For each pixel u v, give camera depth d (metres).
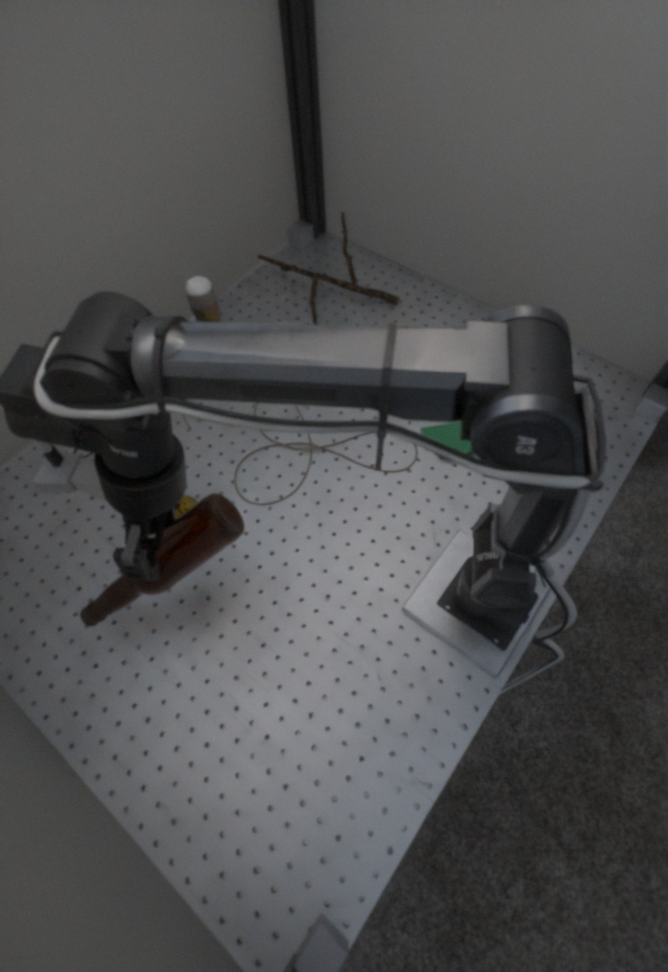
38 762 0.530
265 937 0.503
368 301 0.966
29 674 0.637
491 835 1.267
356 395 0.305
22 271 0.668
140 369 0.314
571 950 1.157
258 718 0.604
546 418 0.272
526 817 1.284
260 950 0.499
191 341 0.318
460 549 0.690
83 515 0.750
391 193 0.911
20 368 0.370
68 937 0.348
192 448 0.805
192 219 0.839
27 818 0.429
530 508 0.394
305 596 0.679
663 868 1.226
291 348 0.307
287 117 0.884
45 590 0.693
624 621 1.524
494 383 0.279
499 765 1.343
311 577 0.692
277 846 0.540
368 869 0.528
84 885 0.410
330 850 0.537
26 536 0.738
